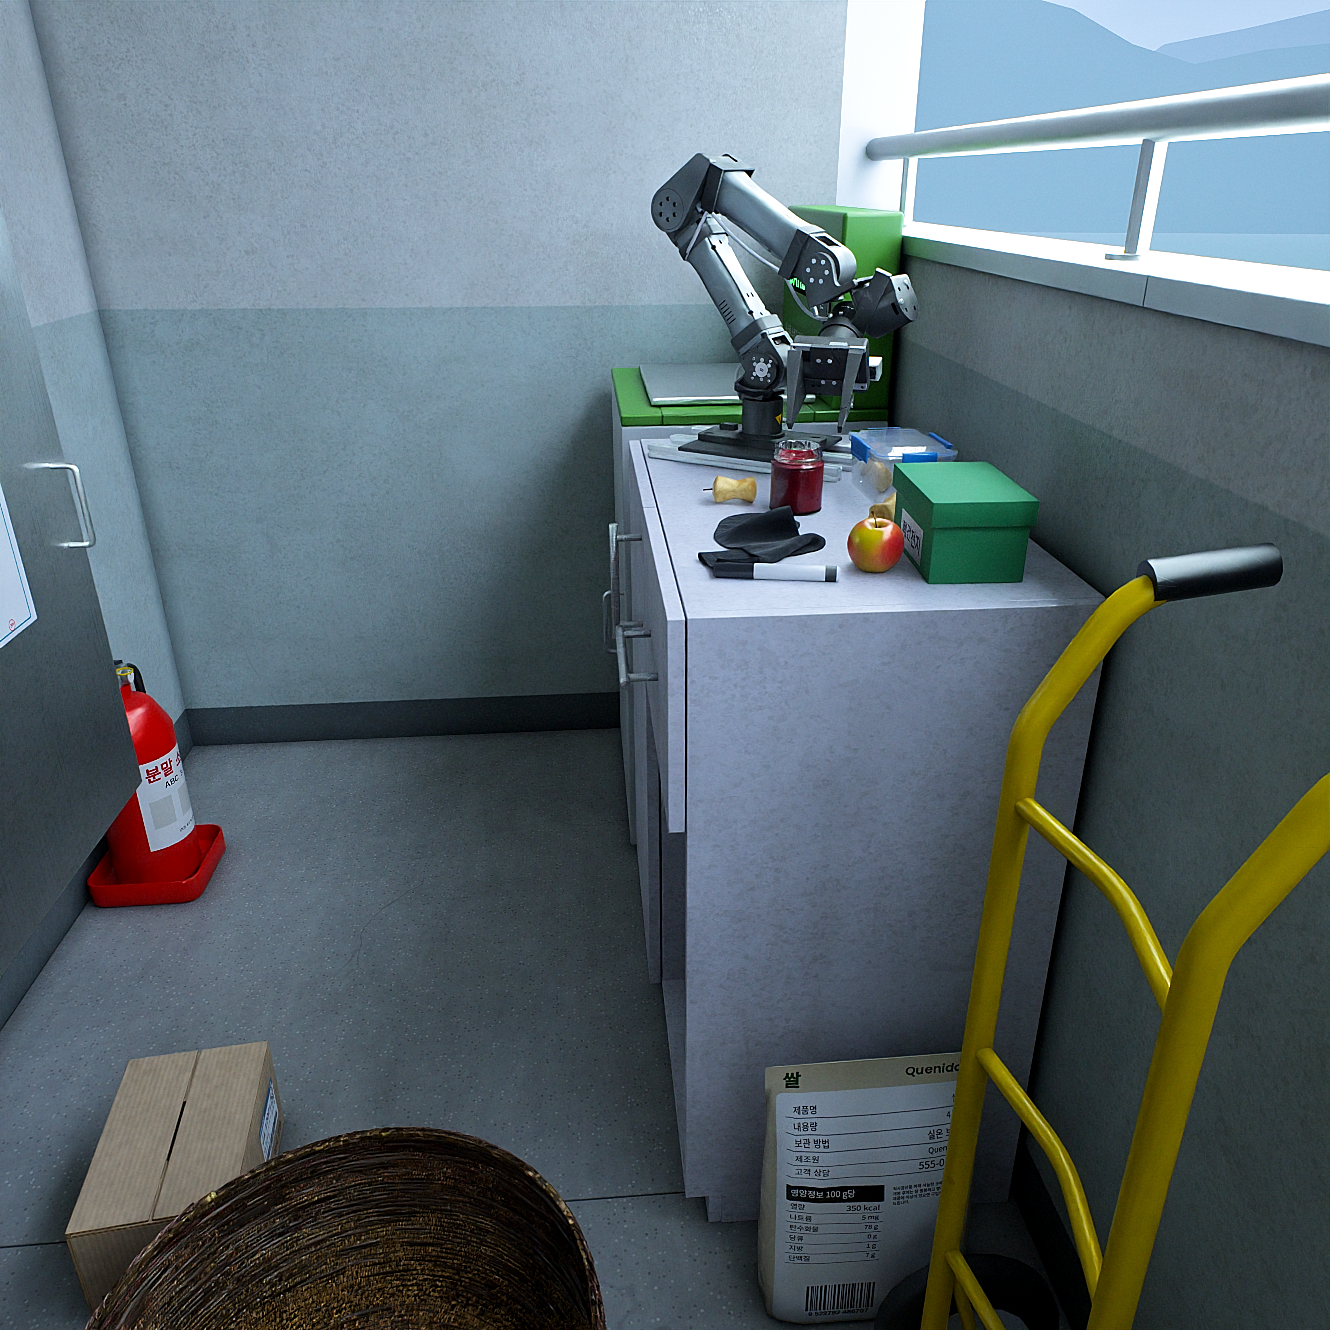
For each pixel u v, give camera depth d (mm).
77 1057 1673
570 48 2053
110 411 2210
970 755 1138
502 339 2261
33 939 1836
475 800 2355
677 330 2283
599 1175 1469
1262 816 872
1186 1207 1012
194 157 2077
